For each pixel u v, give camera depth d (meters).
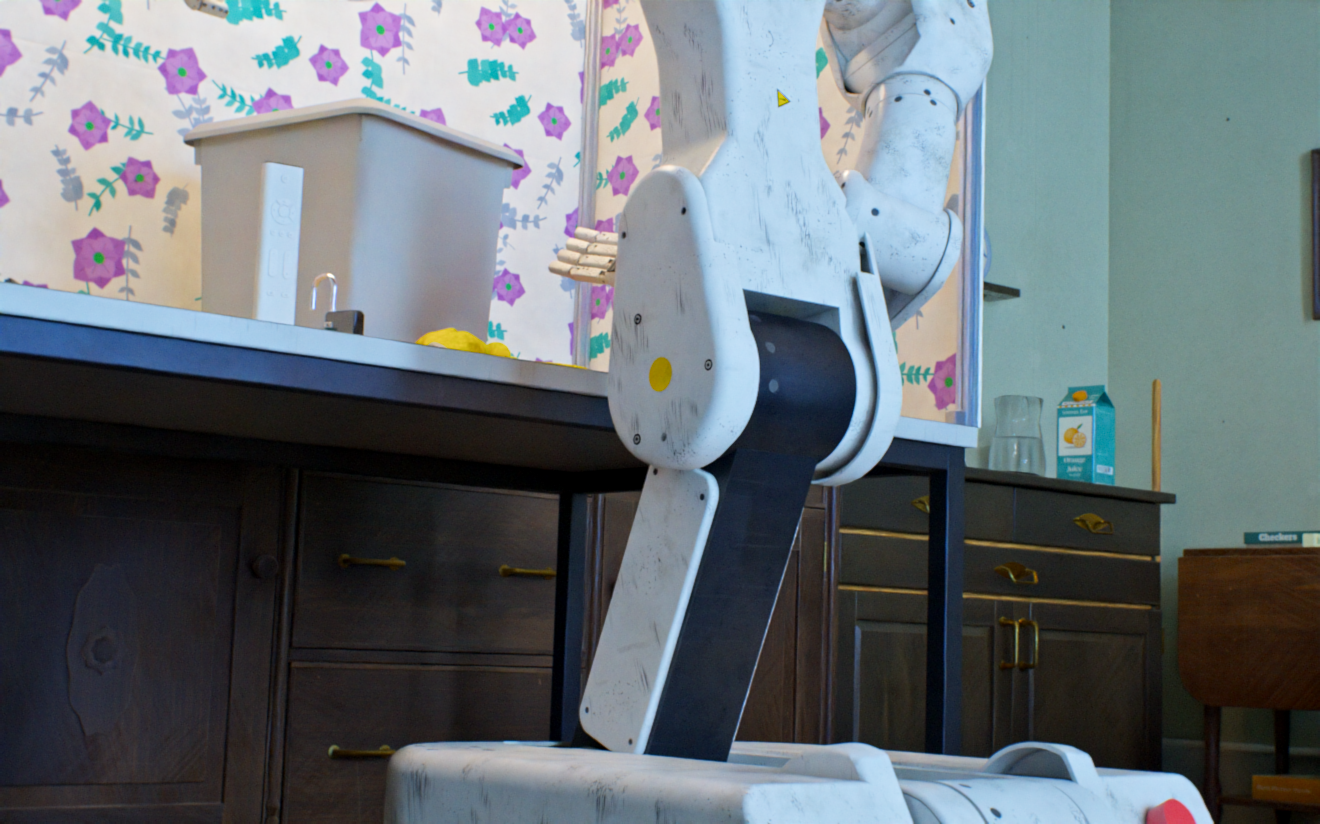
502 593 3.220
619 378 1.730
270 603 2.941
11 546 2.692
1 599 2.678
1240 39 4.996
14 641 2.685
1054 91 5.128
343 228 2.316
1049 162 5.092
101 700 2.756
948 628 2.385
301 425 2.434
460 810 1.584
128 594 2.794
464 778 1.586
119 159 2.561
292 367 1.823
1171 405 5.030
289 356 1.822
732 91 1.744
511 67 2.990
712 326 1.644
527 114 3.003
